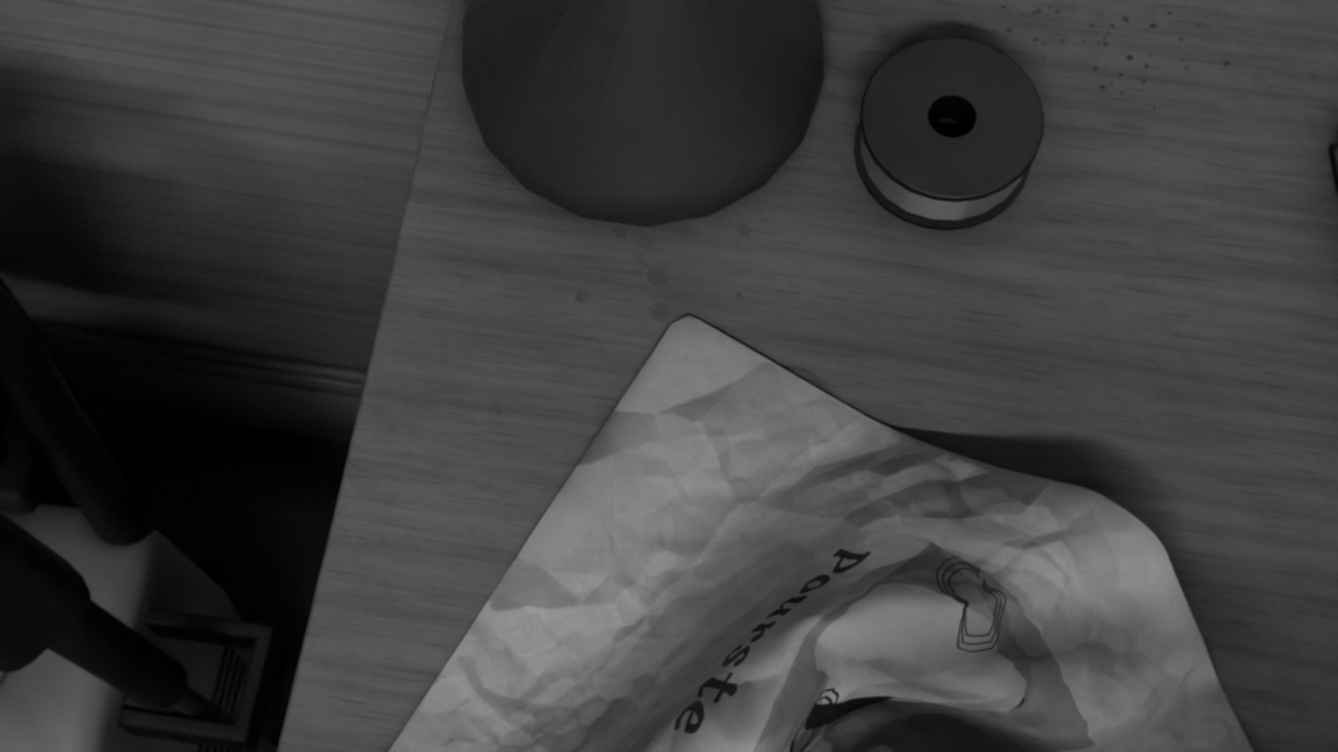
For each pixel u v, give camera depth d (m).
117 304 1.470
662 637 0.692
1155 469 0.727
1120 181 0.770
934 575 0.644
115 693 1.078
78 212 1.325
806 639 0.624
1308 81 0.786
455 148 0.775
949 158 0.742
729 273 0.755
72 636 0.870
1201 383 0.739
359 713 0.693
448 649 0.702
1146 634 0.669
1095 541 0.660
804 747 0.670
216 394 1.580
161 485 1.628
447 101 0.782
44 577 0.803
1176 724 0.688
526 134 0.748
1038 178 0.770
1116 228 0.762
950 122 0.768
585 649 0.700
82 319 1.511
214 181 1.246
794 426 0.730
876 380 0.739
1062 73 0.787
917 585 0.639
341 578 0.711
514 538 0.716
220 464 1.634
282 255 1.337
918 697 0.661
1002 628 0.641
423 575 0.711
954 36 0.793
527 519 0.719
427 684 0.697
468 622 0.705
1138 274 0.755
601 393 0.737
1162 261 0.757
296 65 1.090
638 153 0.737
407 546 0.715
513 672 0.697
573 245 0.760
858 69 0.788
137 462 1.318
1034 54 0.790
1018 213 0.765
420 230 0.762
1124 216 0.764
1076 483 0.725
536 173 0.753
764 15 0.743
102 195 1.293
